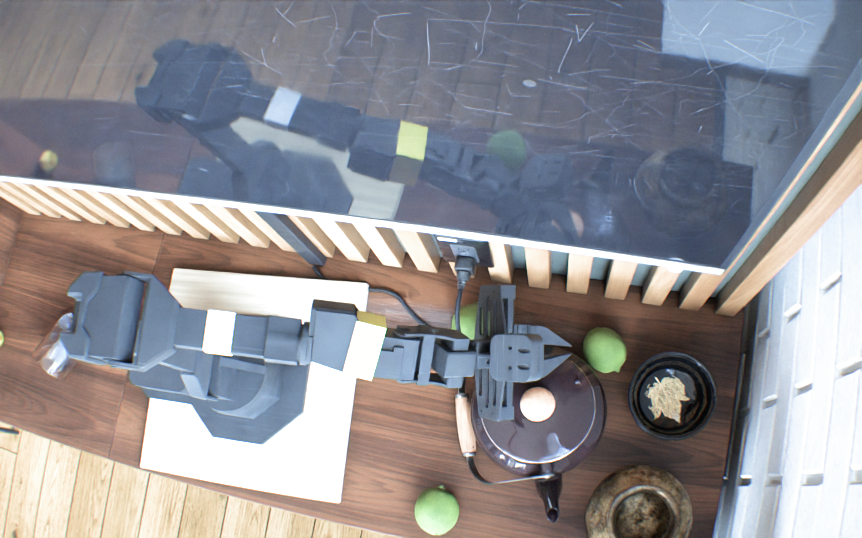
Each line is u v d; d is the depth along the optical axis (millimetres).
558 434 926
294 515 1639
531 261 1010
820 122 375
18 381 1216
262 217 988
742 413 1138
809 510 706
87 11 399
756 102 374
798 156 420
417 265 1143
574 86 404
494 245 972
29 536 1702
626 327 1103
